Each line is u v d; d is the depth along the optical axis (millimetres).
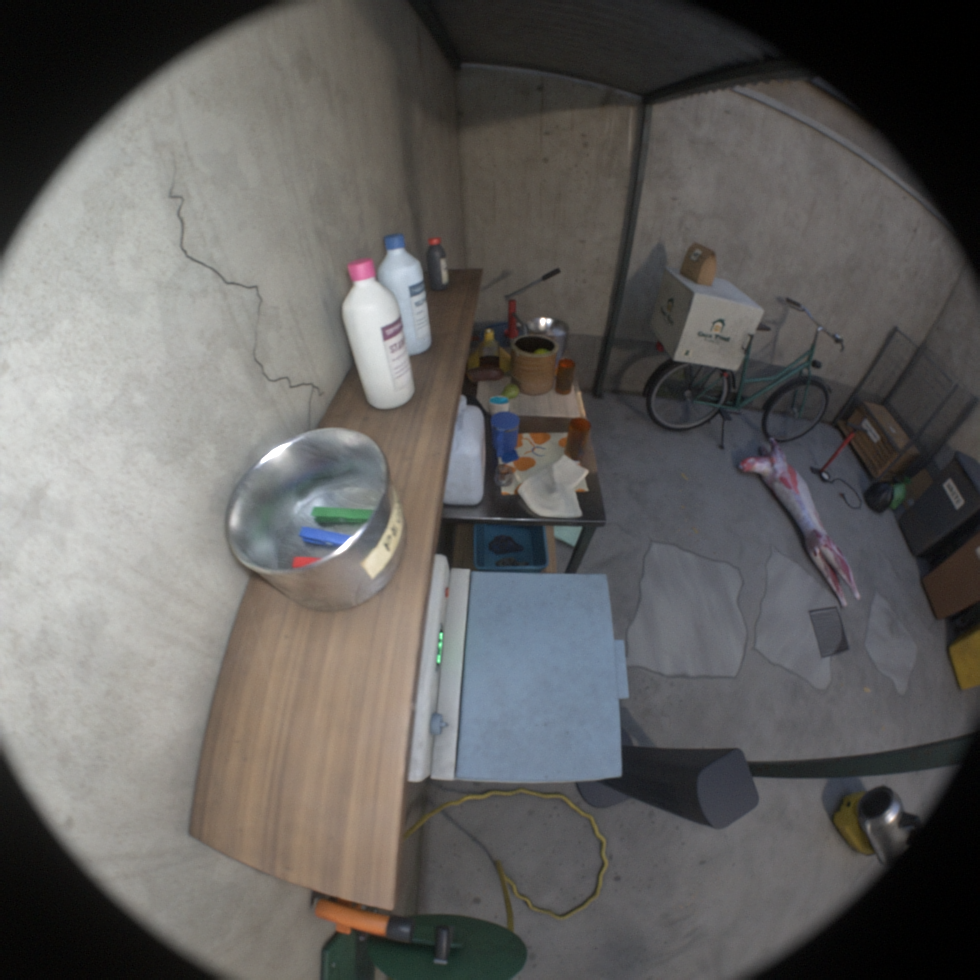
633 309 2052
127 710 147
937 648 1100
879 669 1168
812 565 1643
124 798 116
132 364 162
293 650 271
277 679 255
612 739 610
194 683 222
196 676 226
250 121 179
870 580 1518
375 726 236
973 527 1066
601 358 2403
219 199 193
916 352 1579
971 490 985
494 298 2092
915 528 1543
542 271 1914
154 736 165
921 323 1359
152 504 195
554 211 1591
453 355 548
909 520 1615
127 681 154
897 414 1955
